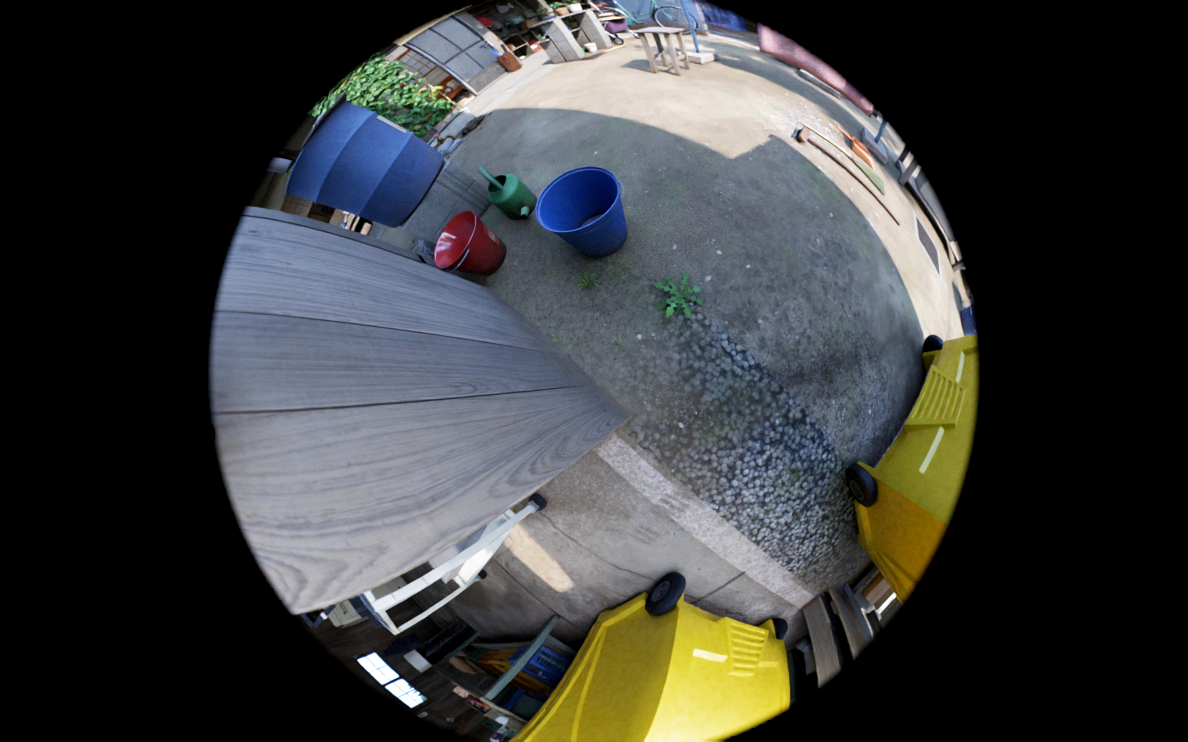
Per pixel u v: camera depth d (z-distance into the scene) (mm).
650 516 762
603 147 823
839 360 534
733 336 681
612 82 797
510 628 1060
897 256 323
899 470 217
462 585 863
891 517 190
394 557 86
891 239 323
